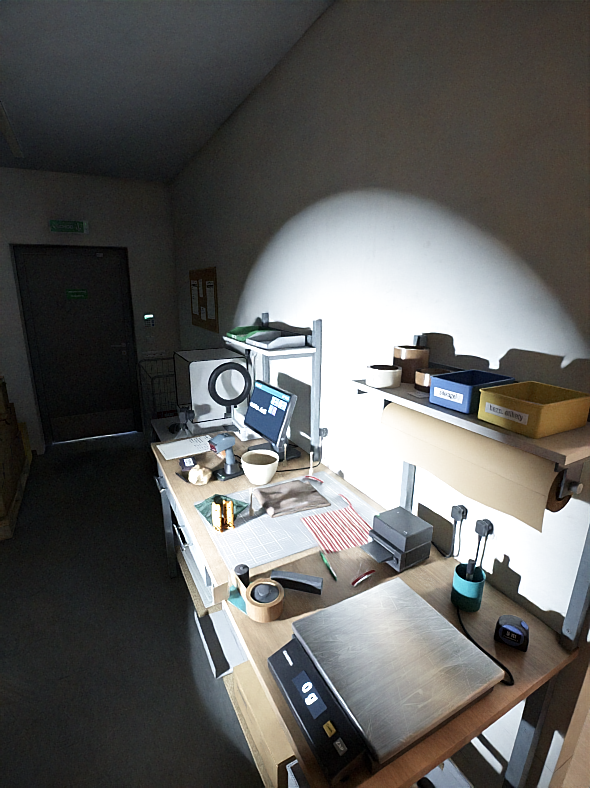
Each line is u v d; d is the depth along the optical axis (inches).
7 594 84.58
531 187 34.53
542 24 31.61
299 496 61.28
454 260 42.88
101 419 174.64
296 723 29.19
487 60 36.35
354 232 57.60
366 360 58.83
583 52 29.36
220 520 52.07
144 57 68.83
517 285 36.93
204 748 56.12
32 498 124.28
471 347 42.35
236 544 50.24
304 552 48.93
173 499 67.59
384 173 50.62
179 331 172.02
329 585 43.42
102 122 96.77
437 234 44.45
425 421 40.75
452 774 40.60
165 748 55.99
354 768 25.61
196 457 76.21
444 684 29.44
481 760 47.31
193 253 137.27
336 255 62.30
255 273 91.44
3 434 112.29
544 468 30.08
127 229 153.20
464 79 38.77
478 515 44.08
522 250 36.05
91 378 168.85
